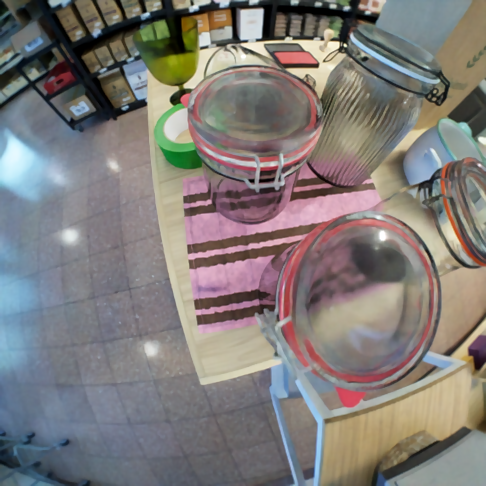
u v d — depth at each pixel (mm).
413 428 212
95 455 703
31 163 1466
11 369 840
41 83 2046
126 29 1079
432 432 200
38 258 1161
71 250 1190
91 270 1151
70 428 757
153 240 1223
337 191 280
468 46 119
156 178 288
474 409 443
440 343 972
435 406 222
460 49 126
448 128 231
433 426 206
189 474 723
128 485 636
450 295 1082
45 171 1421
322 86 365
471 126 302
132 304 1094
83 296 1093
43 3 460
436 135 213
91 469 645
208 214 268
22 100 1942
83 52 956
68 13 617
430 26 123
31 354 915
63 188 1354
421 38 143
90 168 1409
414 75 104
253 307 231
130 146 1466
